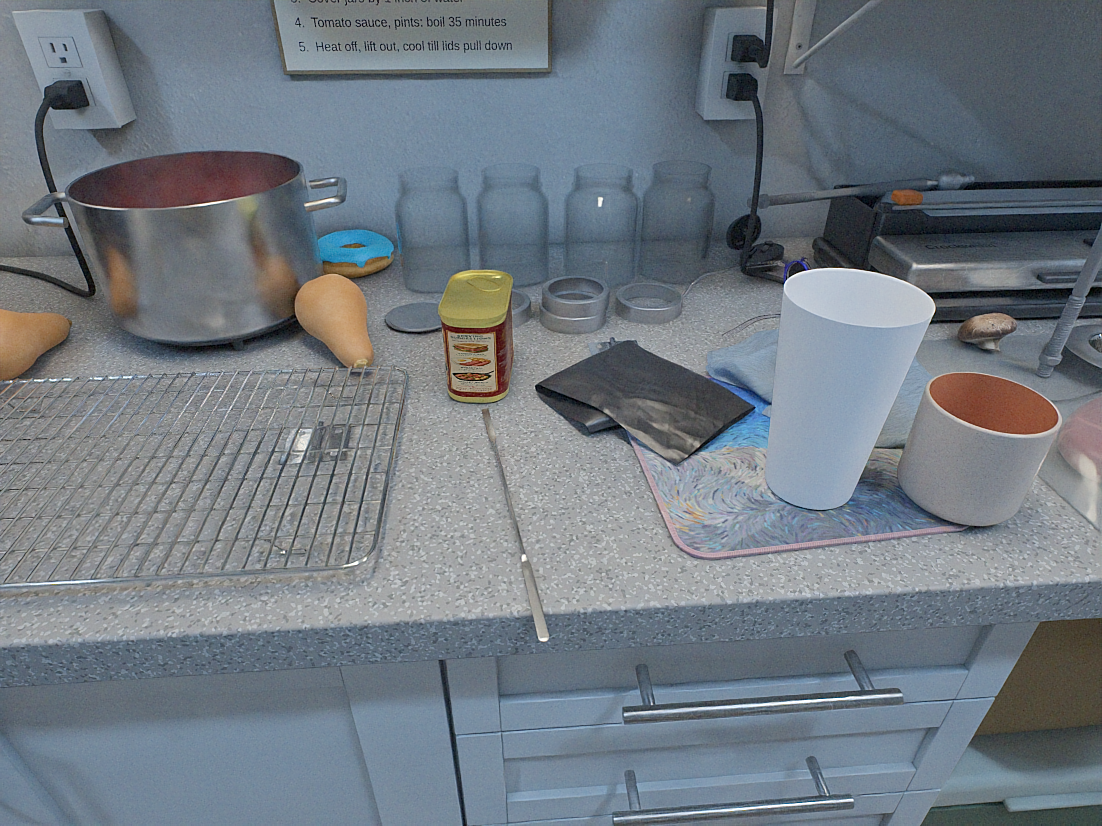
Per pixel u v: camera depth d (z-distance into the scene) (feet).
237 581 1.430
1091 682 2.883
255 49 2.593
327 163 2.836
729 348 2.238
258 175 2.513
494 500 1.641
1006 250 2.375
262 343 2.295
